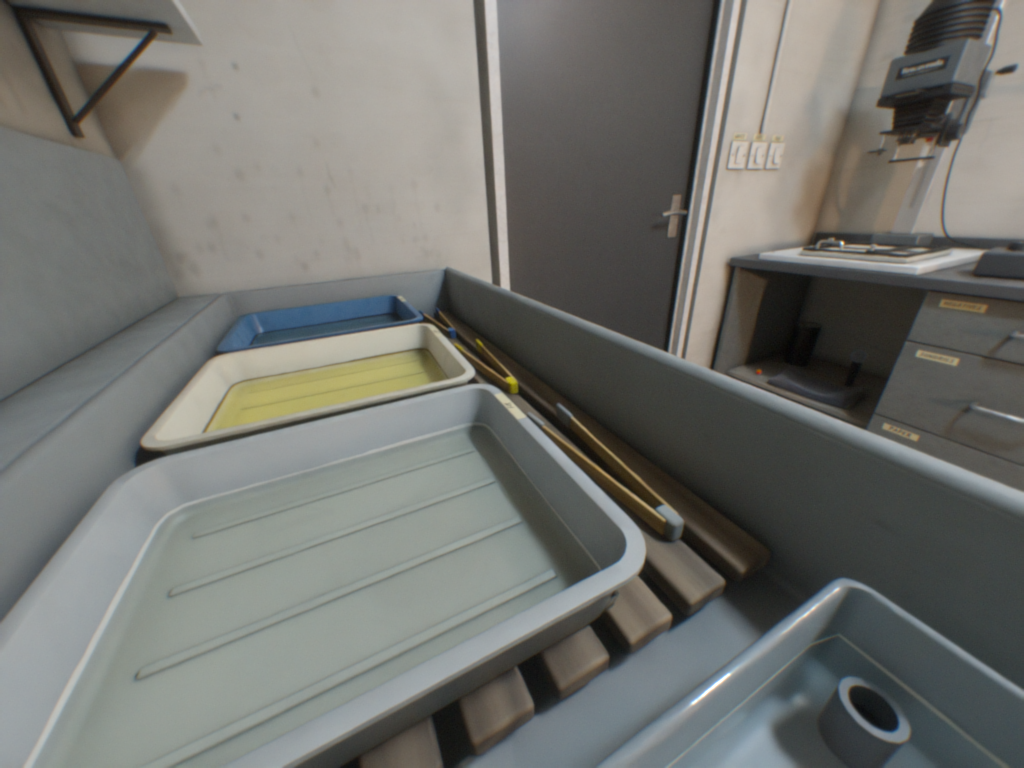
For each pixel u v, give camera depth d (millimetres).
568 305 1336
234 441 340
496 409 400
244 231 803
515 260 1179
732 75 1217
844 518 243
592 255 1302
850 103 1511
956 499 193
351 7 747
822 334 1785
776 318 1768
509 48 952
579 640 231
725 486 323
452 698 197
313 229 857
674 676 238
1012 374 935
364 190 873
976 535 189
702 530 303
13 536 225
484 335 805
